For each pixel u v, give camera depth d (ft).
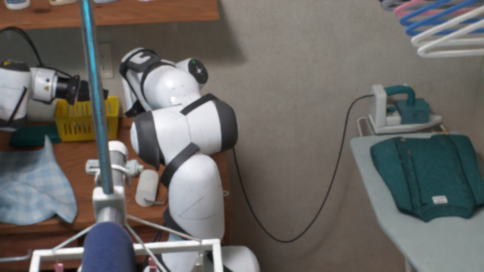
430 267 6.716
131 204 7.398
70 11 7.457
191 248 4.455
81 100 7.415
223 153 8.076
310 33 8.384
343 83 8.712
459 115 9.030
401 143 7.726
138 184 7.434
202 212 5.379
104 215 3.512
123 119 8.661
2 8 7.543
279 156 9.122
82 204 7.411
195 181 5.289
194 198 5.327
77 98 7.404
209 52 8.405
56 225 7.209
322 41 8.441
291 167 9.210
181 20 7.367
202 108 5.496
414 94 8.464
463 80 8.807
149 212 7.293
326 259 9.937
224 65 8.494
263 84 8.644
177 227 5.456
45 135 8.084
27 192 7.409
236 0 8.138
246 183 9.274
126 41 8.272
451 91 8.865
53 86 7.381
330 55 8.530
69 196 7.503
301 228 9.664
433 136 7.973
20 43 8.194
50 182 7.640
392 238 7.075
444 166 7.593
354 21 8.354
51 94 7.407
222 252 5.826
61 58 8.312
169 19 7.353
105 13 7.404
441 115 9.012
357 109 8.890
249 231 9.627
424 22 6.056
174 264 5.600
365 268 10.058
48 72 7.389
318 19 8.311
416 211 7.246
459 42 5.966
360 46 8.504
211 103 5.560
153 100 5.744
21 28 7.288
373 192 7.602
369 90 8.780
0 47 8.199
